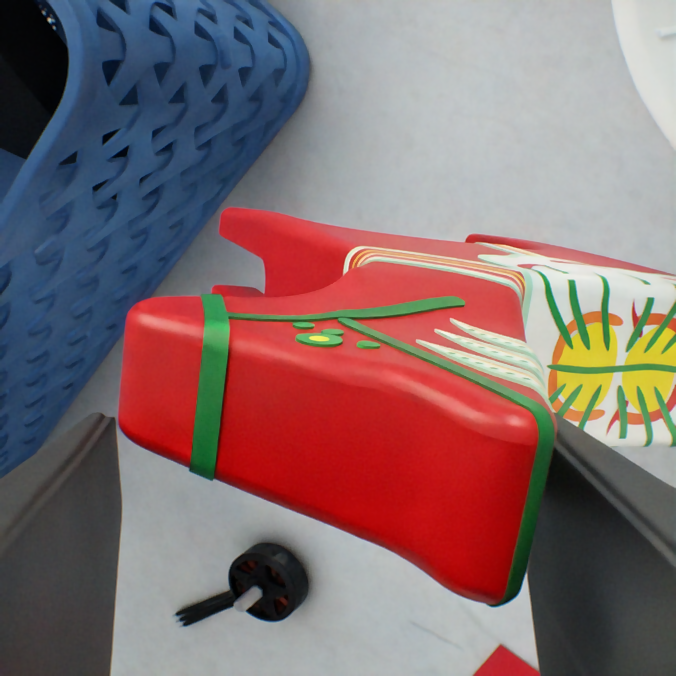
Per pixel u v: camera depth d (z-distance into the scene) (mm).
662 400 144
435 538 77
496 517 73
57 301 273
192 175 279
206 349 91
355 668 337
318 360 85
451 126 276
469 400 75
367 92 285
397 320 103
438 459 77
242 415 90
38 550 73
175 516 359
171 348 93
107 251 273
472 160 275
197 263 327
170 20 225
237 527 346
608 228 262
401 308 106
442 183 281
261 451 89
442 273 119
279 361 87
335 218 300
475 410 74
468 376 81
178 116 239
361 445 83
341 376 84
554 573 89
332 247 135
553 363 134
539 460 72
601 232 263
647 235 257
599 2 248
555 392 136
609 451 86
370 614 328
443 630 316
